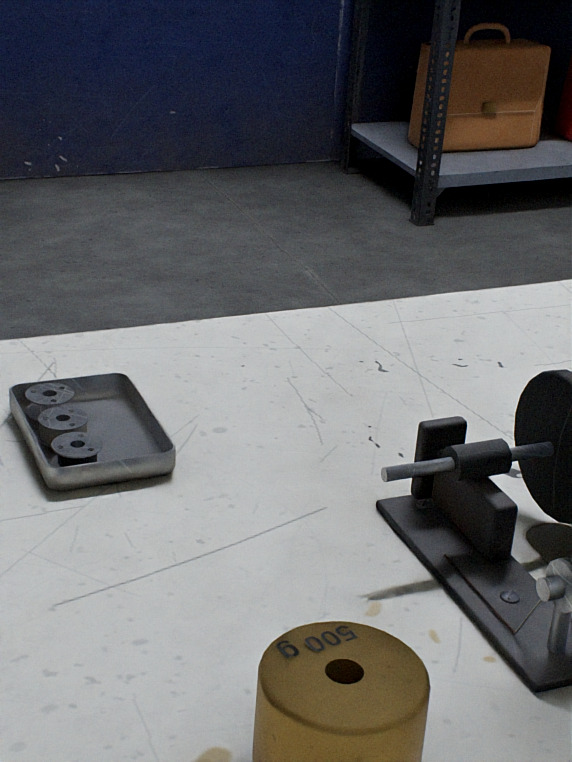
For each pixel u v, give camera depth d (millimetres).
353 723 371
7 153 3191
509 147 3298
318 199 3256
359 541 514
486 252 2997
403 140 3326
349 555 505
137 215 3069
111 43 3171
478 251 2999
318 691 382
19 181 3224
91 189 3209
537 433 518
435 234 3083
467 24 3512
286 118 3429
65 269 2749
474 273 2877
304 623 465
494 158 3232
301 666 392
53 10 3088
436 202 3290
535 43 3249
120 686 430
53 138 3218
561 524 536
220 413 601
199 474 552
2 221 2973
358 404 618
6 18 3056
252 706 425
